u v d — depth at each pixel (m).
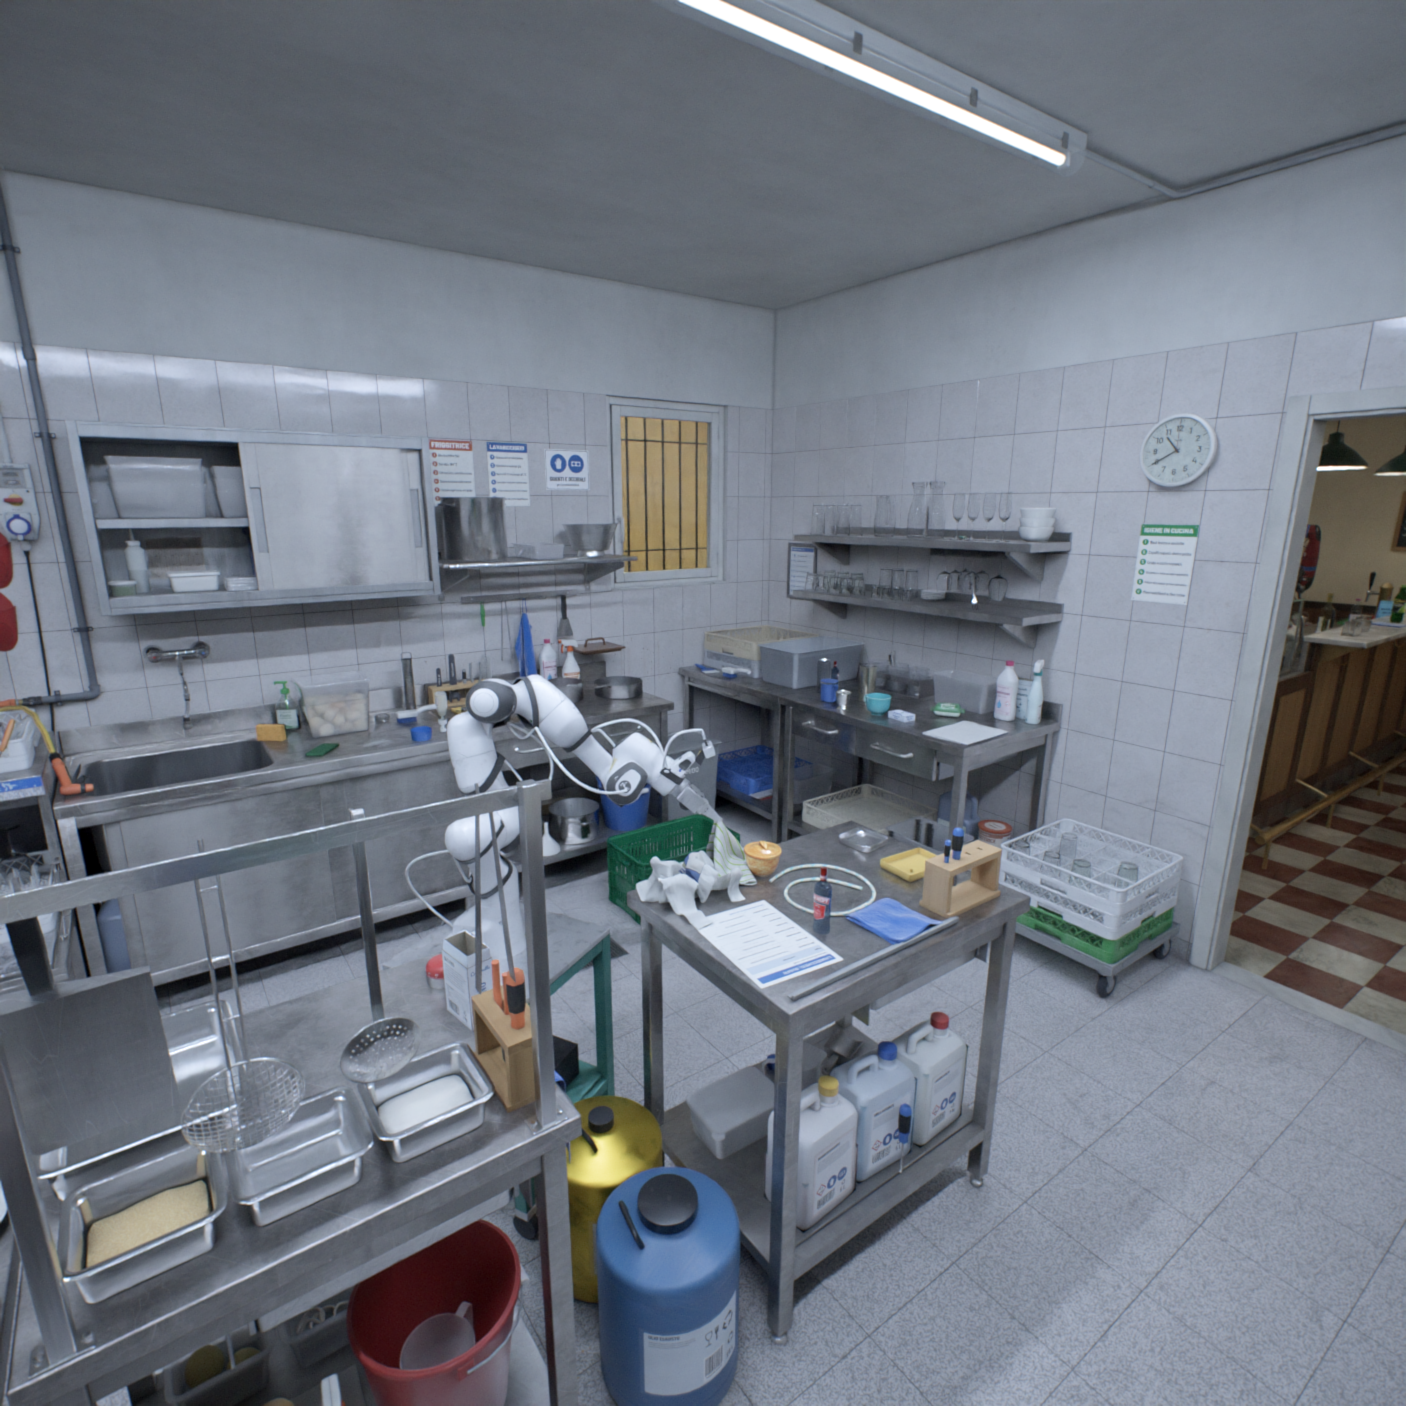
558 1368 1.356
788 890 1.969
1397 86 2.136
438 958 1.594
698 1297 1.513
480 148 2.498
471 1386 1.319
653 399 4.263
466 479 3.747
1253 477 2.783
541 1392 1.470
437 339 3.547
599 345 3.997
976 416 3.629
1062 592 3.415
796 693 4.033
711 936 1.758
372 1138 1.115
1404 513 6.203
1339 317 2.530
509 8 1.795
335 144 2.469
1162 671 3.127
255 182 2.757
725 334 4.413
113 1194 1.051
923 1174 1.949
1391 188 2.387
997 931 1.934
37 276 2.752
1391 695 5.402
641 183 2.771
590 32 1.887
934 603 3.745
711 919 1.830
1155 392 3.001
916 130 2.383
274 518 3.014
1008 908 1.884
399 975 1.615
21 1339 0.910
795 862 2.123
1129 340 3.048
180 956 2.837
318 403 3.328
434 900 3.353
